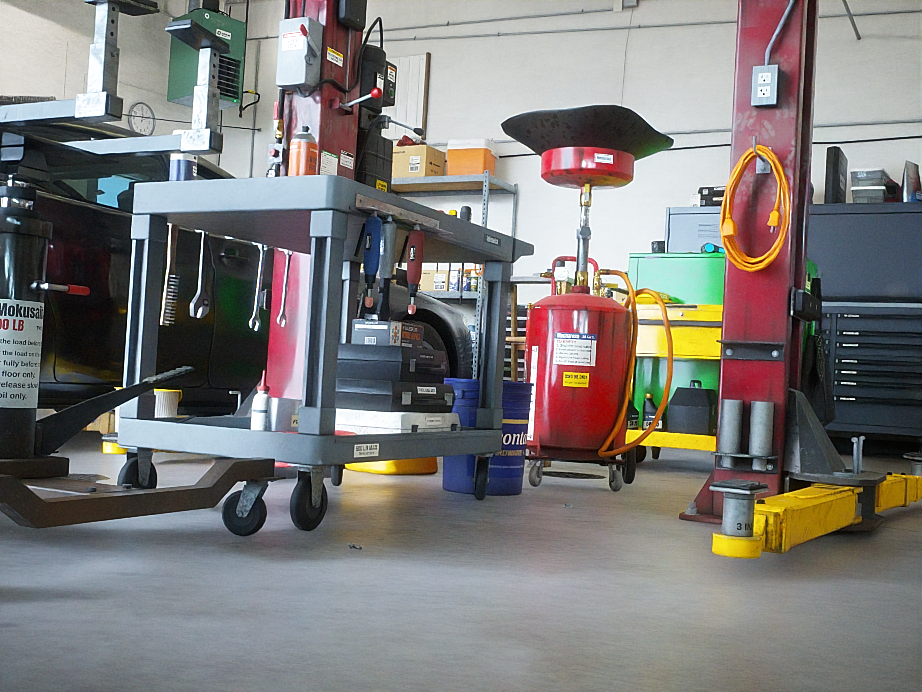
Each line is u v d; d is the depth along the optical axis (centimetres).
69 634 141.2
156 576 182.9
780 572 225.0
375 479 376.1
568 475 440.1
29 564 187.0
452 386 323.3
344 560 209.2
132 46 984.0
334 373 246.2
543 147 399.7
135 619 151.5
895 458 738.3
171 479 337.8
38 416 648.3
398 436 270.2
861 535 296.1
